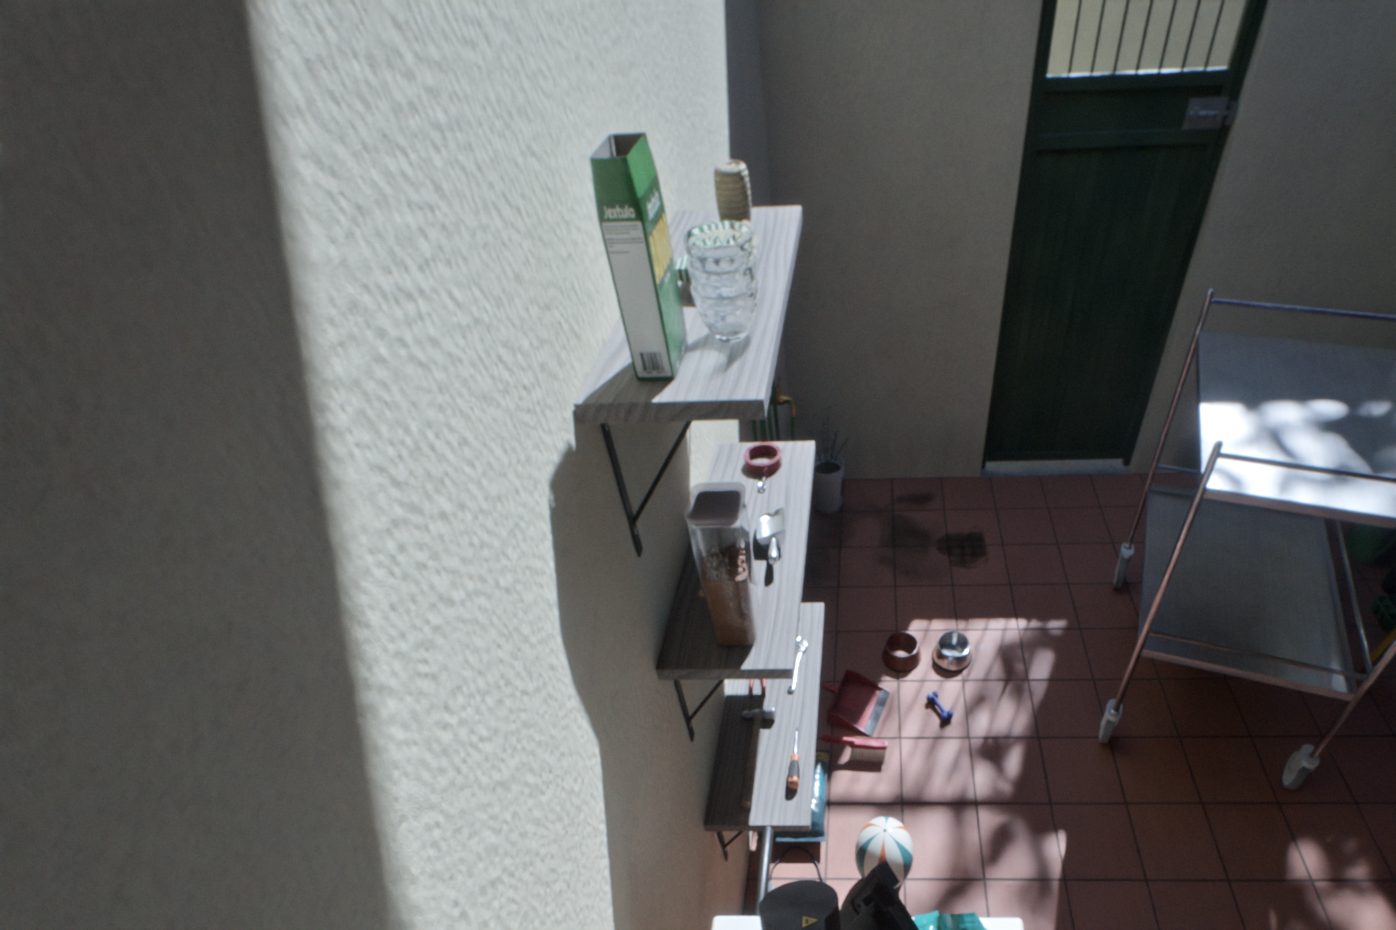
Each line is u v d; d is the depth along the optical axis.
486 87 0.640
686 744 1.351
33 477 0.294
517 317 0.698
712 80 1.551
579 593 0.849
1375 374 1.880
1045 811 2.131
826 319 2.774
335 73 0.459
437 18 0.567
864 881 0.467
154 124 0.344
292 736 0.427
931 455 3.186
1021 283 2.731
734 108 1.802
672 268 0.834
